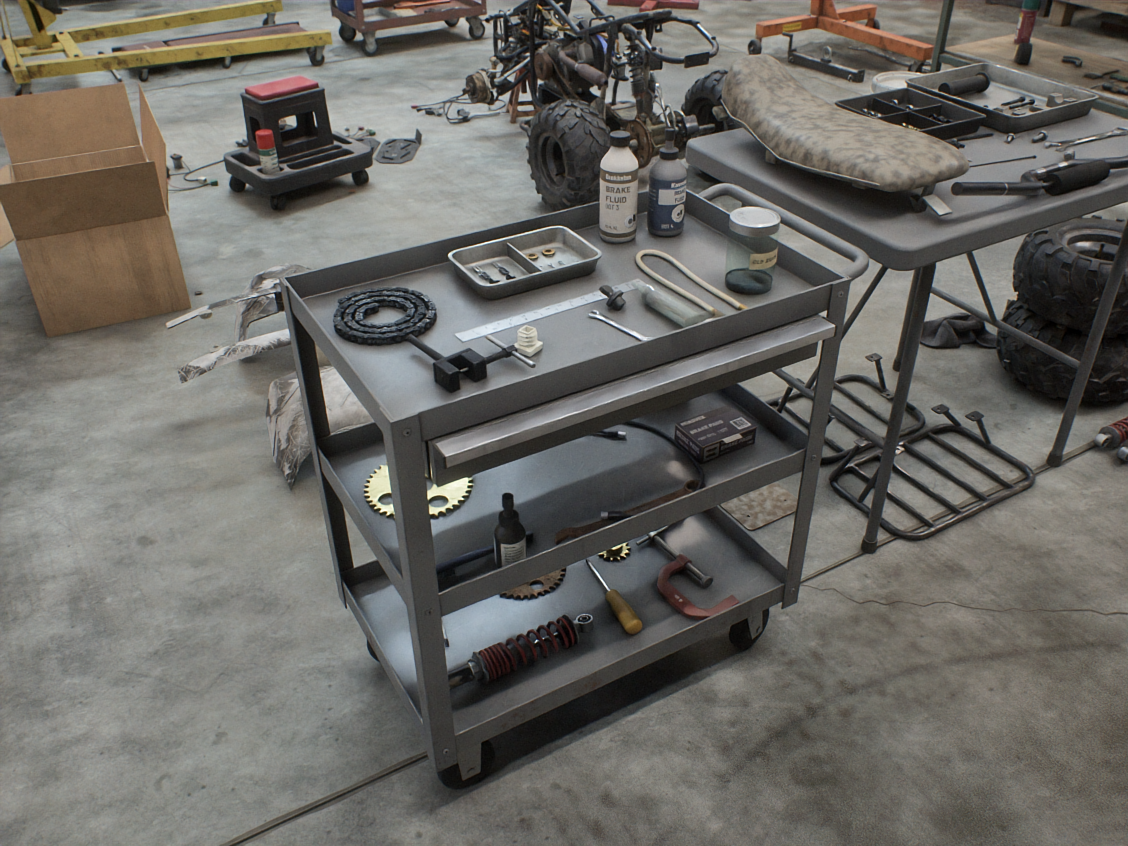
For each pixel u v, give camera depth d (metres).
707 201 1.667
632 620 1.689
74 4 6.396
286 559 2.111
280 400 2.343
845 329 2.103
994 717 1.757
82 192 2.682
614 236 1.619
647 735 1.734
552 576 1.822
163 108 4.626
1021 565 2.072
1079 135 2.027
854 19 5.402
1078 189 1.796
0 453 2.431
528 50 4.254
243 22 5.959
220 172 3.952
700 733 1.736
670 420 1.725
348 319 1.403
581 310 1.446
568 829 1.589
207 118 4.501
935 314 2.948
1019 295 2.577
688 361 1.341
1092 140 2.002
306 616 1.975
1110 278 2.076
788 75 1.979
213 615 1.980
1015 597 1.996
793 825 1.590
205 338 2.879
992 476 2.304
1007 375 2.671
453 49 5.412
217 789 1.655
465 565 1.433
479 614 1.754
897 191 1.797
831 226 1.726
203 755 1.710
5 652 1.906
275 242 3.410
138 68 4.927
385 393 1.272
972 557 2.093
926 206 1.716
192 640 1.926
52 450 2.439
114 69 5.098
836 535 2.154
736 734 1.734
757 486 1.569
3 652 1.906
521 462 1.632
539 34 4.078
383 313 1.445
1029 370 2.556
